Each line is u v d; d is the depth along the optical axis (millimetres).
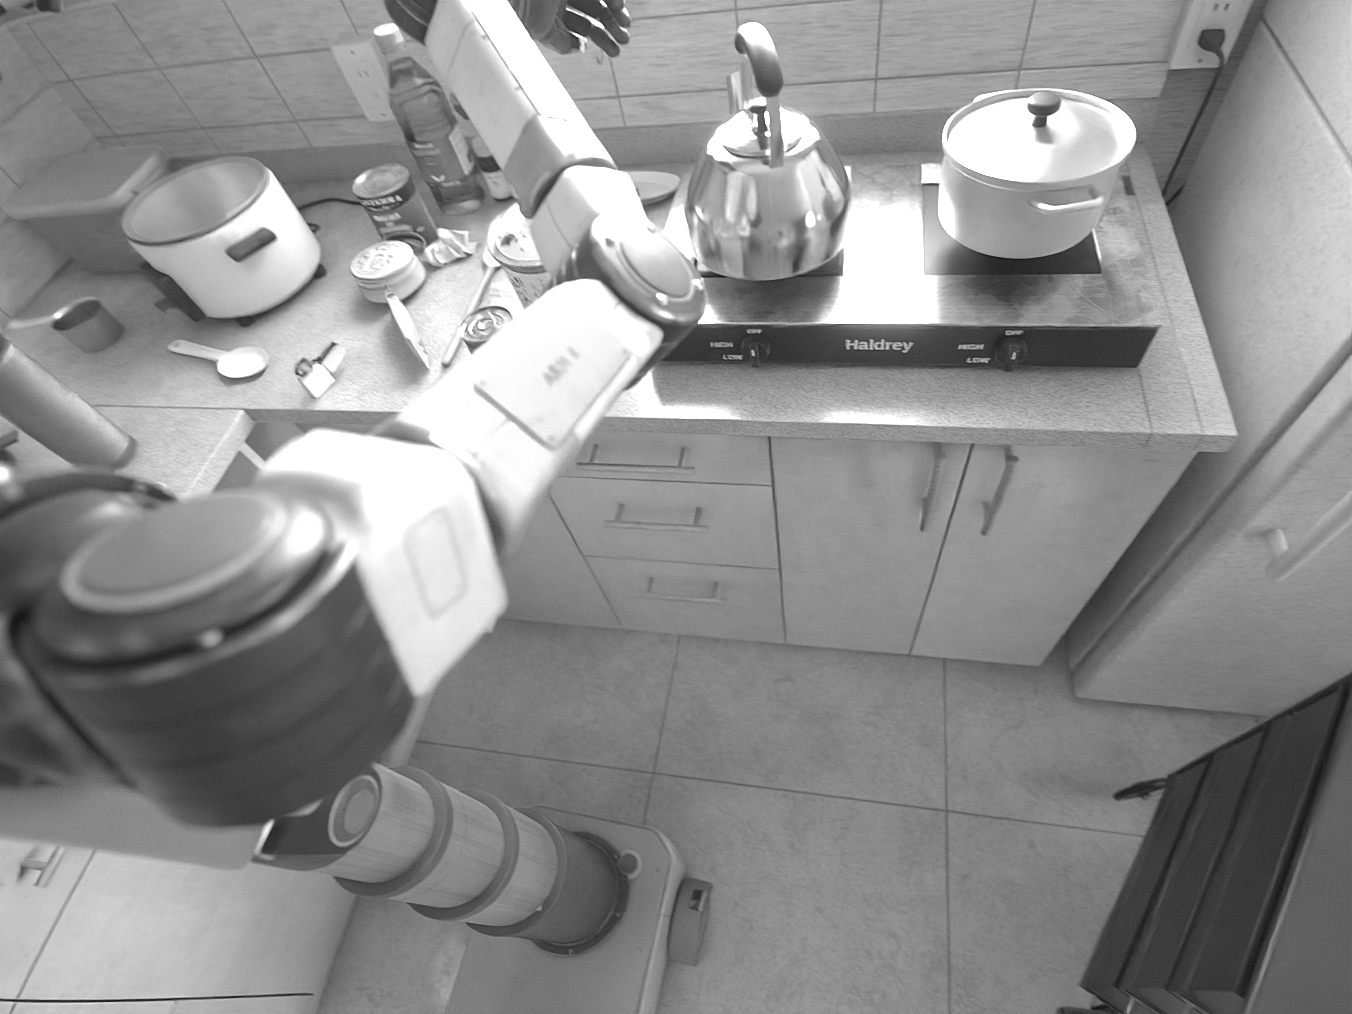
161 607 207
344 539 248
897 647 1442
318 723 237
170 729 211
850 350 838
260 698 218
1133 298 763
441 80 1138
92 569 217
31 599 223
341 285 1127
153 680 200
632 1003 1100
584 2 688
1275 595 990
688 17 1004
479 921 833
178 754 218
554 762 1553
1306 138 772
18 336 1187
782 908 1336
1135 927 1002
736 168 739
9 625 222
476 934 1186
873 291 827
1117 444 781
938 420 808
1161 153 1059
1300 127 784
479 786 1547
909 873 1337
